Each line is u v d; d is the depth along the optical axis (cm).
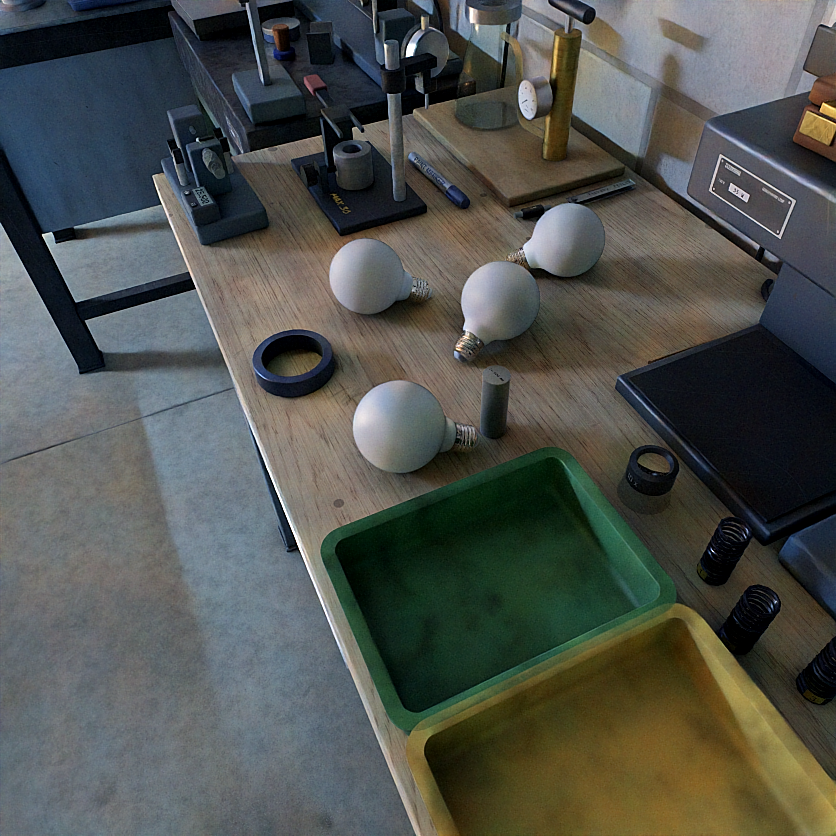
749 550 55.0
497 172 93.3
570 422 64.7
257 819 124.2
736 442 59.7
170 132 177.5
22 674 143.7
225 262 83.9
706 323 73.3
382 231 87.2
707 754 44.7
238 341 74.1
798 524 54.7
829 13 65.8
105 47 153.7
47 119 164.1
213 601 153.3
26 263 176.9
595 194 90.0
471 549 55.6
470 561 54.8
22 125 162.7
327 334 74.3
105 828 124.1
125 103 168.7
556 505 58.1
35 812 126.2
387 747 46.0
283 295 79.2
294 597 153.3
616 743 45.4
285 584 155.5
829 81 42.5
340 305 77.6
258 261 83.8
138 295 197.2
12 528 168.4
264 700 138.3
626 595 52.3
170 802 126.5
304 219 89.7
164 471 178.6
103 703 139.1
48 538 166.0
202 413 192.0
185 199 84.5
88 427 189.9
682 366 66.1
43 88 159.5
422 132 104.8
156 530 166.5
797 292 64.6
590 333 72.9
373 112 113.0
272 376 67.3
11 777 130.4
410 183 94.9
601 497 53.4
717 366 66.0
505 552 55.3
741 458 58.5
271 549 161.8
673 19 83.3
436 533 56.5
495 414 61.2
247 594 154.2
